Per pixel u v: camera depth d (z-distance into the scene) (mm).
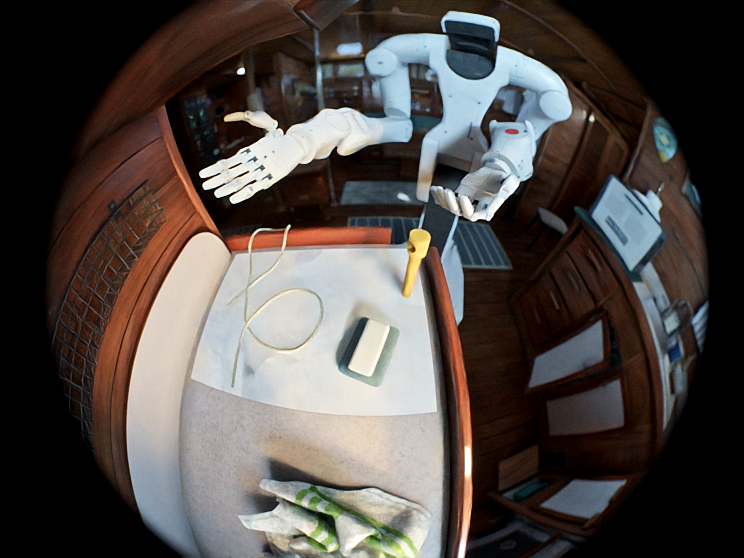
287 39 675
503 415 859
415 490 144
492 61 177
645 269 313
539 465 554
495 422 841
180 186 199
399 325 287
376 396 225
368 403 220
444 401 219
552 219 1393
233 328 273
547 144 1150
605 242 442
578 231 631
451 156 463
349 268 352
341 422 204
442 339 263
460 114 333
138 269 134
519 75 165
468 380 1027
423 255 229
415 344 269
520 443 714
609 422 232
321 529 78
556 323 807
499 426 819
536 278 1032
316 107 2537
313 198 1995
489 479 606
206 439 152
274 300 309
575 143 974
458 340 236
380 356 235
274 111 2440
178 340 206
